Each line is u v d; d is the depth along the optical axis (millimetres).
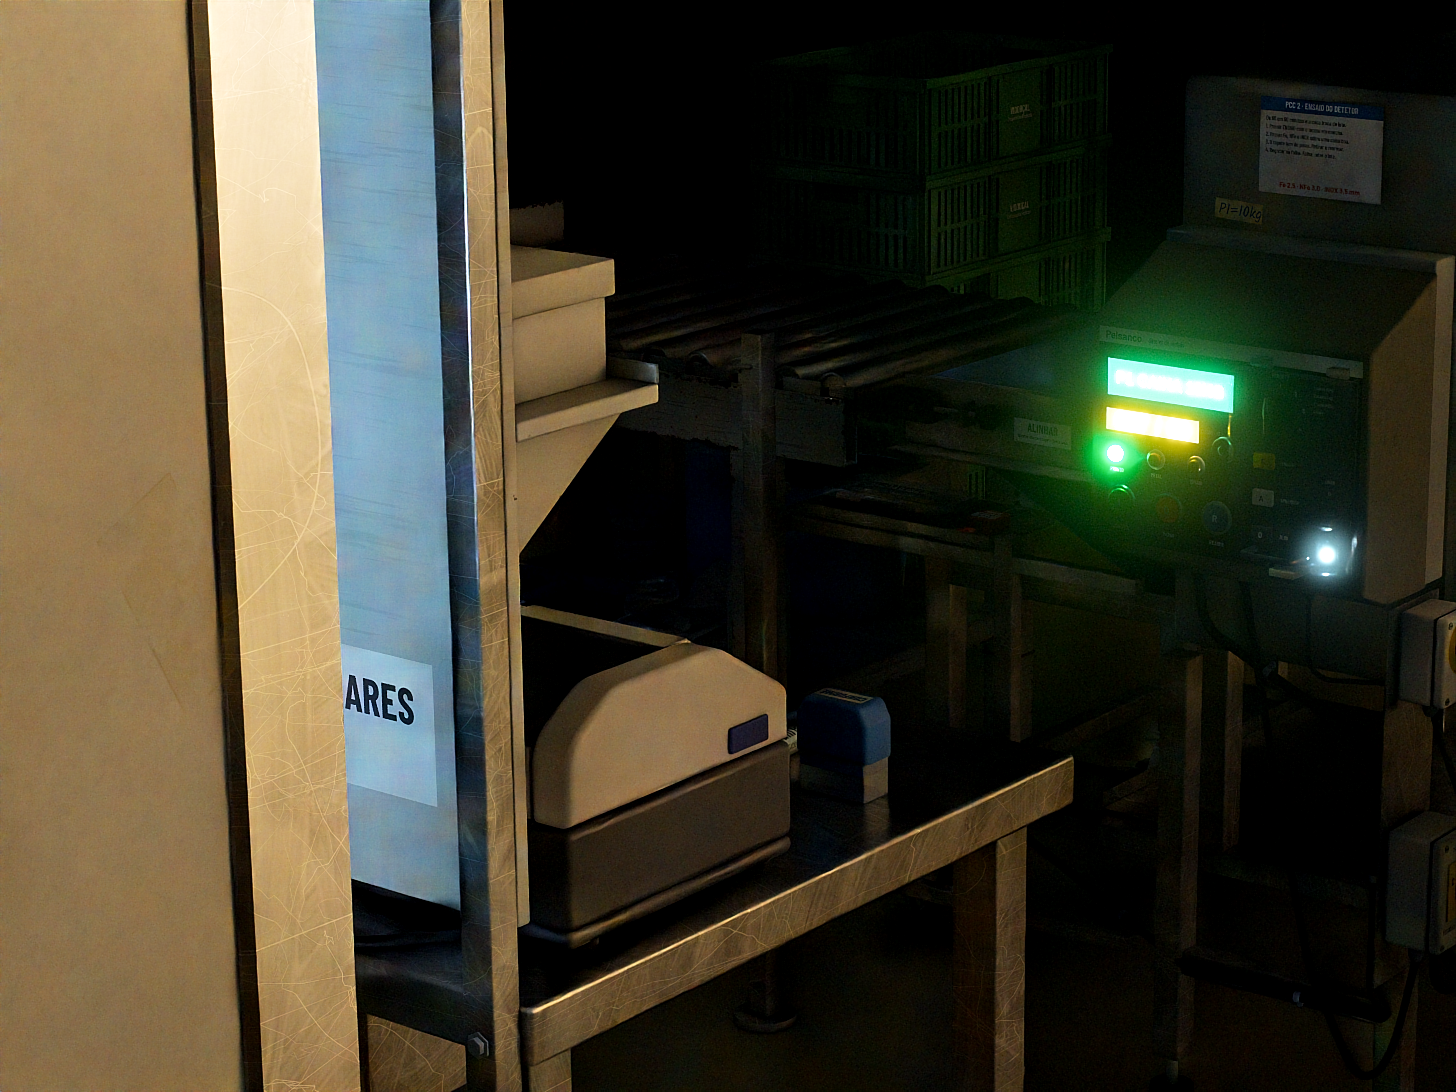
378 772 2171
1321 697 5633
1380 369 3626
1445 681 3738
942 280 6228
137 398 1258
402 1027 2380
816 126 6275
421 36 2016
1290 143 3824
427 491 2093
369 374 2102
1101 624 6040
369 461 2118
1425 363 3703
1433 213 3735
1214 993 4464
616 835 2214
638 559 5384
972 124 6239
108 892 1284
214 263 1271
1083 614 6100
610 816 2210
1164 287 3819
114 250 1238
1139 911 4742
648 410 4723
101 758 1271
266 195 1284
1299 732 4756
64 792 1260
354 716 2173
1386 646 3747
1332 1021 3993
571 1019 2167
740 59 7248
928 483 4485
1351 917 4710
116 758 1277
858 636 5008
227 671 1311
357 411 2115
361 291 2091
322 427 1325
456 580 2058
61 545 1240
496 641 2068
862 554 5042
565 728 2180
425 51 2017
